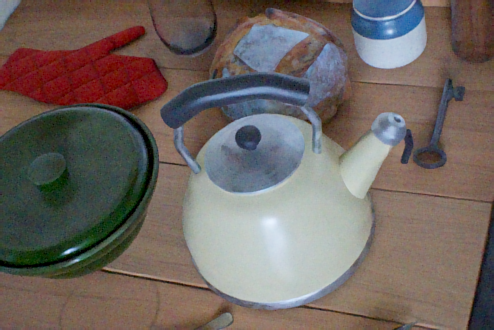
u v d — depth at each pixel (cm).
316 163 83.6
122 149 94.1
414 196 92.8
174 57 116.3
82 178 93.5
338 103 102.8
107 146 95.3
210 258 86.3
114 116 97.5
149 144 95.8
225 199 83.1
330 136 100.9
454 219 89.7
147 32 121.1
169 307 91.4
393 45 102.1
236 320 88.4
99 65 117.7
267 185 81.5
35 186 94.4
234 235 83.2
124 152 93.7
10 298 97.3
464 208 90.3
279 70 100.0
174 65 115.3
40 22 128.6
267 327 87.0
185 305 91.1
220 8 120.5
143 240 97.9
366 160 83.5
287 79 77.3
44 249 87.7
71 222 89.4
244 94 77.2
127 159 92.9
